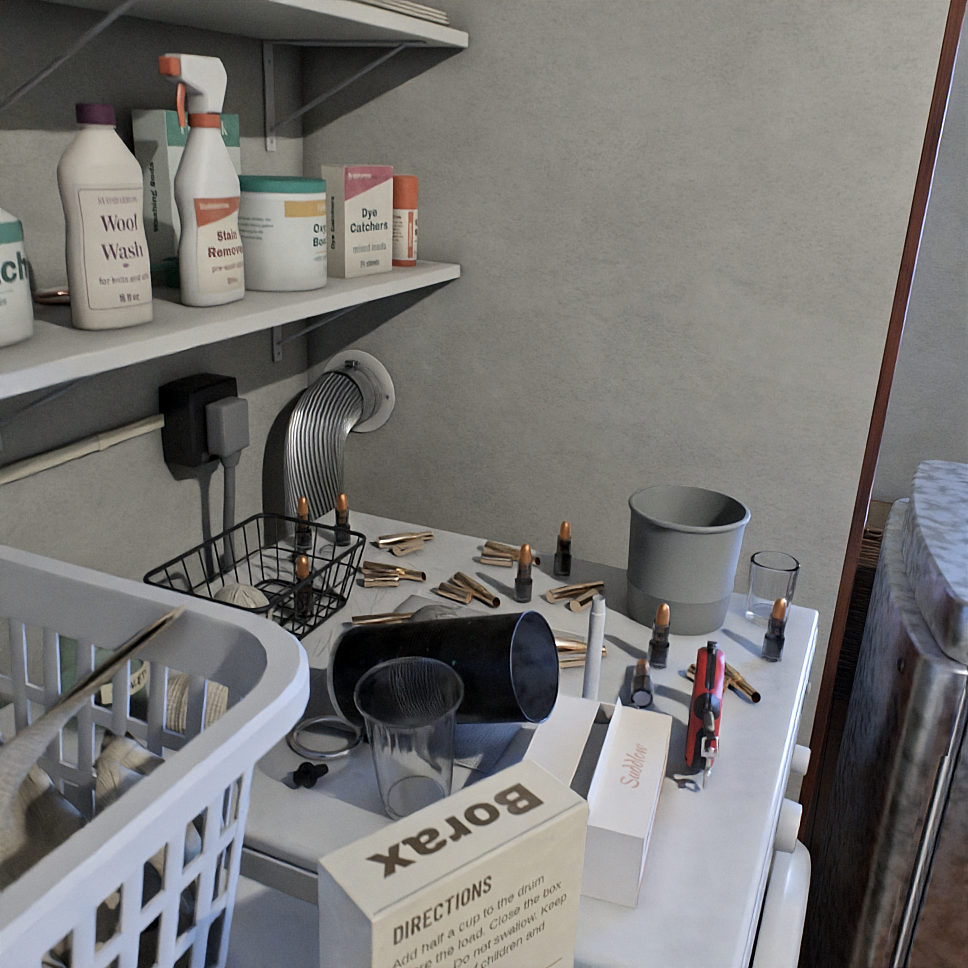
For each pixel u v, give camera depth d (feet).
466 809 1.782
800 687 3.555
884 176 4.135
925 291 8.780
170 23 4.169
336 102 5.057
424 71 4.814
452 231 5.013
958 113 8.263
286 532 5.301
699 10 4.230
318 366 5.604
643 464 4.977
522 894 1.762
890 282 4.251
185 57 3.241
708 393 4.728
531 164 4.738
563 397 5.043
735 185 4.388
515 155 4.757
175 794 1.561
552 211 4.767
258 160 4.887
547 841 1.764
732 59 4.236
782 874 3.406
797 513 4.730
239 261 3.660
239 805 1.936
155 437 4.541
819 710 4.995
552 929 1.862
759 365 4.588
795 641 3.872
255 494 5.378
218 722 1.737
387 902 1.559
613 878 2.473
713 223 4.477
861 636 9.127
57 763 2.375
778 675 3.617
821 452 4.594
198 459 4.556
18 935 1.286
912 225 4.148
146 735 2.239
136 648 2.041
